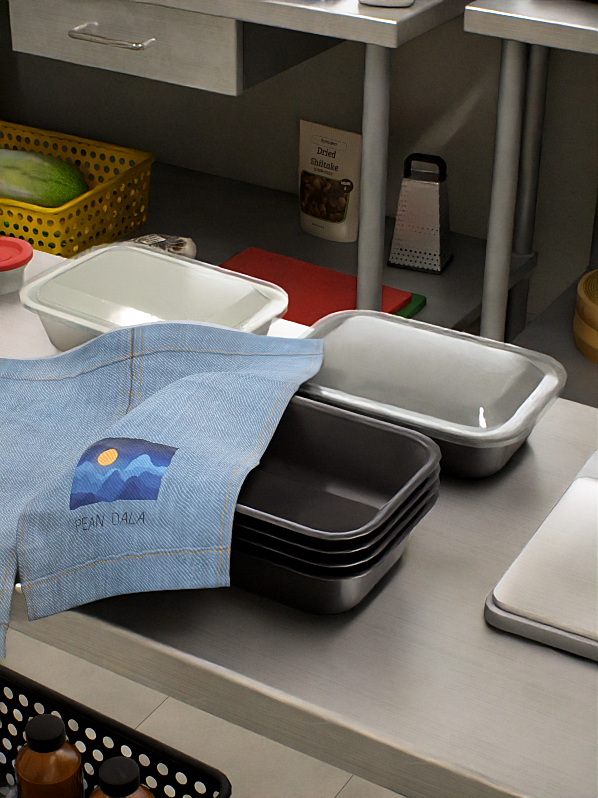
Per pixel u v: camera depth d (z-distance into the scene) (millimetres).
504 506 1065
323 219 2995
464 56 2925
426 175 2869
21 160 3040
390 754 861
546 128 2899
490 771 836
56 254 2942
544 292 3056
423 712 878
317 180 2979
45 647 2285
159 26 2360
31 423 1150
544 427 1159
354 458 1016
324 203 2981
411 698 888
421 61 2978
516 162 2324
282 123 3212
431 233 2854
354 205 2966
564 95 2851
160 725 2139
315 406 1024
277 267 2830
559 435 1149
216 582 897
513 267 2914
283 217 3112
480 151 2995
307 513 1001
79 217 2828
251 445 998
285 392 1035
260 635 937
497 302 2435
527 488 1085
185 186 3253
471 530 1039
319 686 897
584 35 2120
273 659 918
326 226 2998
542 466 1111
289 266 2834
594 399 2474
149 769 1568
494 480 1094
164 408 1007
